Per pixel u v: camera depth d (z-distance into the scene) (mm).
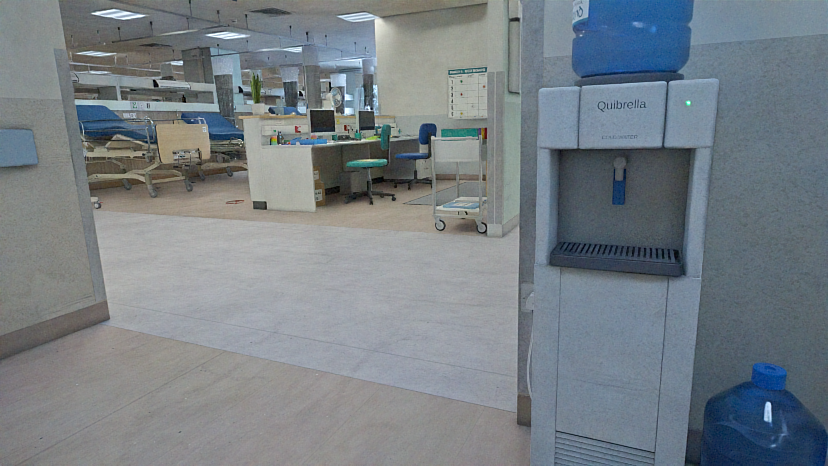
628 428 1051
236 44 10609
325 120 6469
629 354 1020
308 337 2254
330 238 4261
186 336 2307
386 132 6042
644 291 984
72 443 1530
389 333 2271
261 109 5807
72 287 2377
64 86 2289
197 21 8289
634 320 1003
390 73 8512
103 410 1708
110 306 2741
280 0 7104
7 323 2141
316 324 2401
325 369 1950
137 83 9161
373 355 2057
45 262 2263
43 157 2229
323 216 5334
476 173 8219
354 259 3560
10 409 1733
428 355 2042
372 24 8968
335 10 7812
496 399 1702
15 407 1745
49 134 2246
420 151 8083
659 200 1050
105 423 1631
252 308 2643
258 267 3429
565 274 1043
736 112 1162
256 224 4998
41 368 2032
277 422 1607
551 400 1112
